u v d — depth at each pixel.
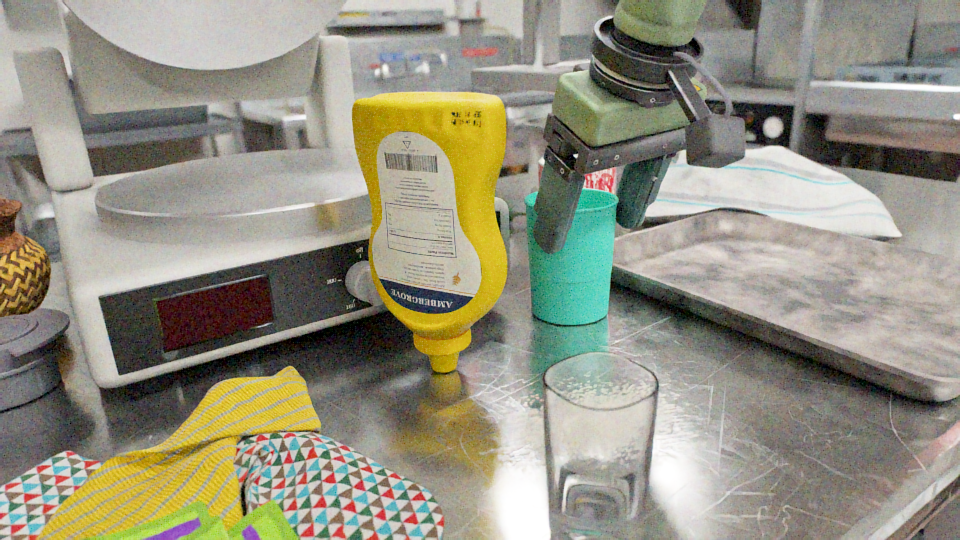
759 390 0.417
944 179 2.466
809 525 0.304
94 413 0.421
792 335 0.443
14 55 0.584
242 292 0.433
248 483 0.325
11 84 2.179
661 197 0.838
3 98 2.177
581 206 0.550
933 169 2.489
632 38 0.381
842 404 0.399
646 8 0.364
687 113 0.365
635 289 0.576
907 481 0.336
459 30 3.073
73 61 0.596
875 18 2.477
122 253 0.438
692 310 0.525
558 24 0.979
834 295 0.554
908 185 0.914
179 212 0.451
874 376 0.410
